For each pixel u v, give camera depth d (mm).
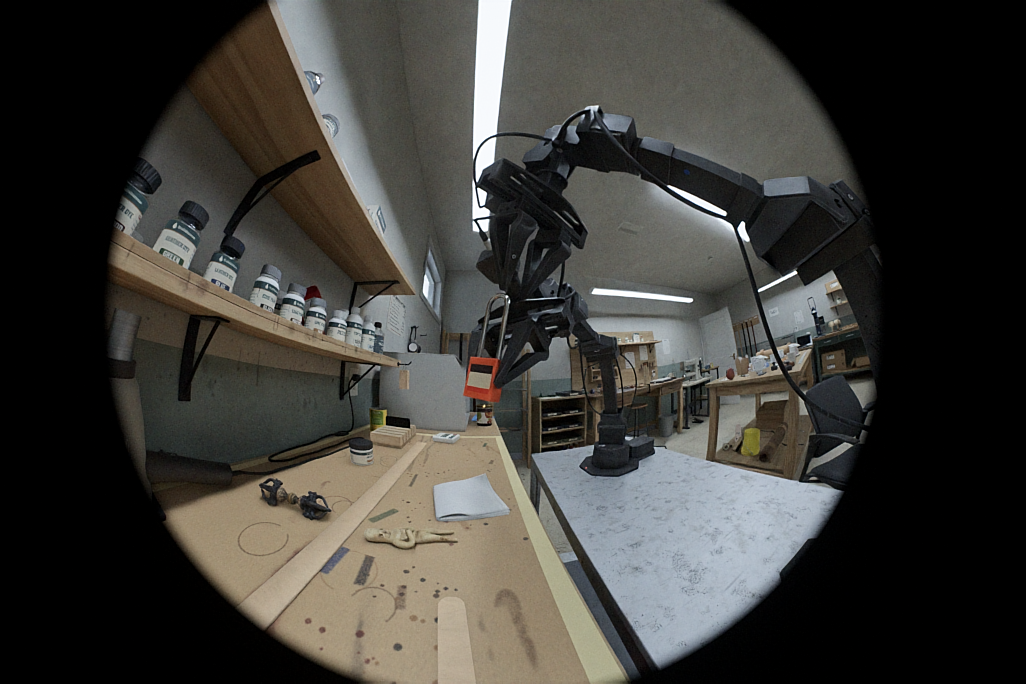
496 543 167
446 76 657
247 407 200
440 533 176
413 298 1581
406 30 309
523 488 335
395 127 764
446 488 304
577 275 3256
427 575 97
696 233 1790
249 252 221
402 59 481
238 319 128
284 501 121
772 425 580
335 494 205
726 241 1710
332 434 479
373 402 860
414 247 1519
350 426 627
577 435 2258
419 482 340
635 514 229
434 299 2735
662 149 110
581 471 511
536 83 715
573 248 2542
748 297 2489
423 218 1679
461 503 262
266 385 273
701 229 1689
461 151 1265
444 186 1607
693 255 2263
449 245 2502
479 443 676
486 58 368
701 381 2200
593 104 791
